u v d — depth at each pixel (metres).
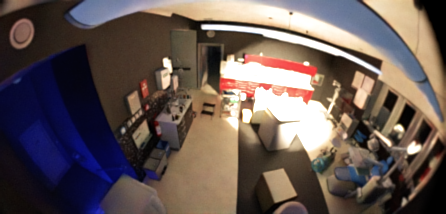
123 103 1.745
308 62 4.813
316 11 0.197
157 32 2.307
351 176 1.707
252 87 5.384
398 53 0.119
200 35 5.037
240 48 5.103
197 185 2.474
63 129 2.028
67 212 0.826
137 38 1.778
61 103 1.516
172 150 3.229
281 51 4.848
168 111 2.992
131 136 1.990
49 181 1.915
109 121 1.487
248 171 2.767
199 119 4.376
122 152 1.778
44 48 0.471
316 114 4.849
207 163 2.951
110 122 1.507
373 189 1.057
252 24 4.494
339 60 3.950
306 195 2.116
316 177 2.442
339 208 1.637
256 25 4.487
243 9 2.226
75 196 2.208
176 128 2.820
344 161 2.427
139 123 2.202
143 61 2.082
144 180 2.390
